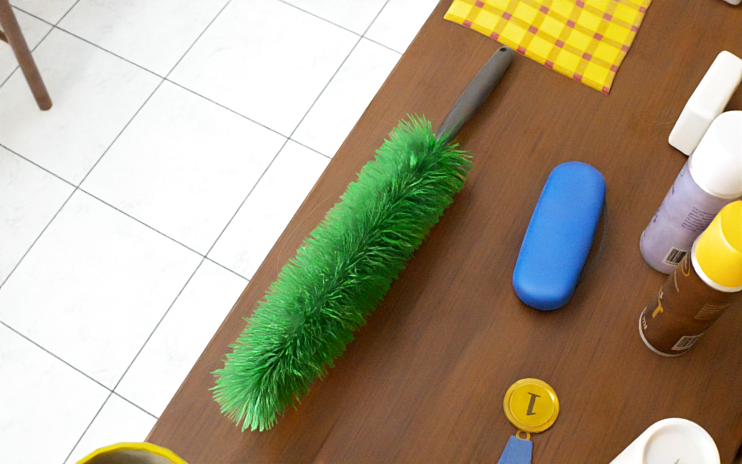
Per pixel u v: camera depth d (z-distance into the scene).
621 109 0.971
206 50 2.064
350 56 2.071
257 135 1.961
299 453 0.784
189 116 1.977
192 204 1.876
